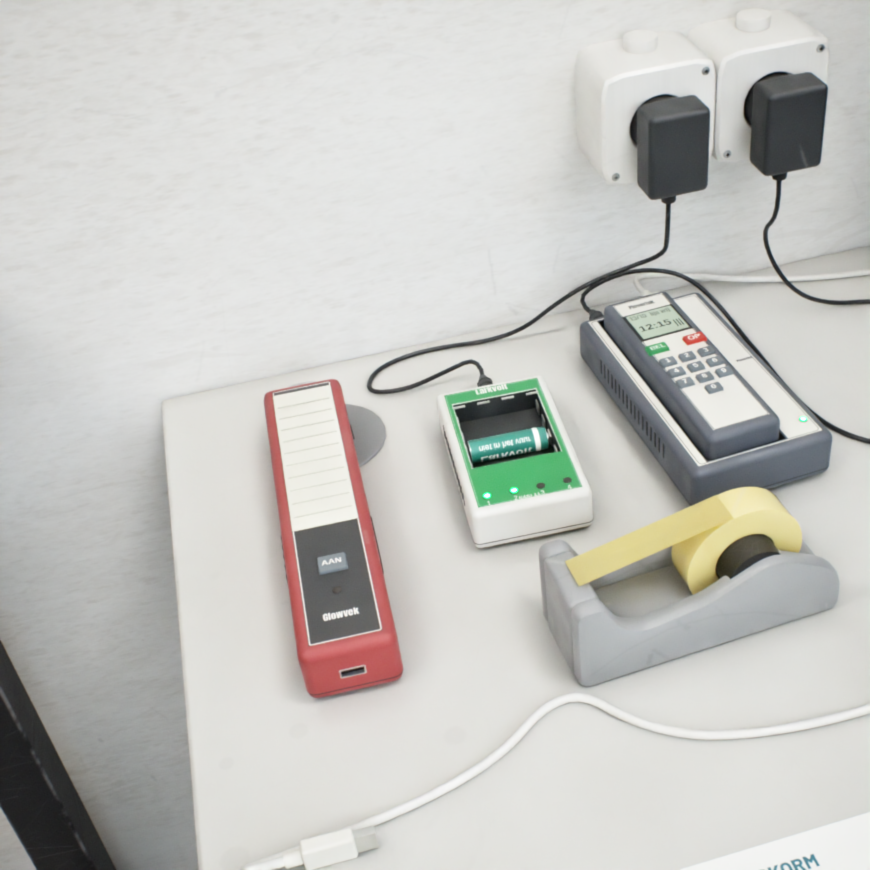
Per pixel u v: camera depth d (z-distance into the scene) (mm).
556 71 784
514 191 829
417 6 737
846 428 761
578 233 862
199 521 753
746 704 604
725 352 779
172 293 814
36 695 1007
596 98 754
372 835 553
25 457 864
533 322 859
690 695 612
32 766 921
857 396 785
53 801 950
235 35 721
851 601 650
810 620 642
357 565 654
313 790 589
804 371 811
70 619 966
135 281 802
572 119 807
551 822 563
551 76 785
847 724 589
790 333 847
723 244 898
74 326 811
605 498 733
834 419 769
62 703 1020
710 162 853
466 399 770
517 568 694
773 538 626
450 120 787
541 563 628
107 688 1022
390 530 729
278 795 589
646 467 751
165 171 761
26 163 737
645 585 644
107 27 701
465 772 584
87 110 727
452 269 855
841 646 627
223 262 809
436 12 742
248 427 823
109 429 867
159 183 765
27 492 882
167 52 717
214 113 746
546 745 597
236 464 793
